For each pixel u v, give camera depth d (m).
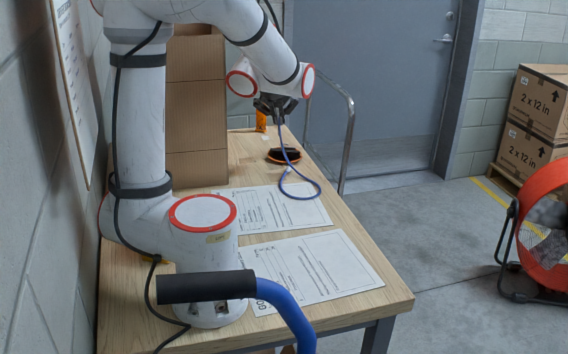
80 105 0.649
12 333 0.396
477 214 2.802
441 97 3.026
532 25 2.745
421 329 1.972
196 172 1.234
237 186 1.270
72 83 0.600
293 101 1.243
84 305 0.773
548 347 1.850
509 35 2.735
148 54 0.700
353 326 0.931
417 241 2.548
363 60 2.731
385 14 2.618
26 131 0.542
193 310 0.821
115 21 0.663
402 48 2.762
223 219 0.757
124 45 0.686
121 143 0.751
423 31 2.742
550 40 2.846
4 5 0.469
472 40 2.667
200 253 0.749
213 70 1.106
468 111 2.941
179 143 1.180
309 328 0.587
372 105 2.906
